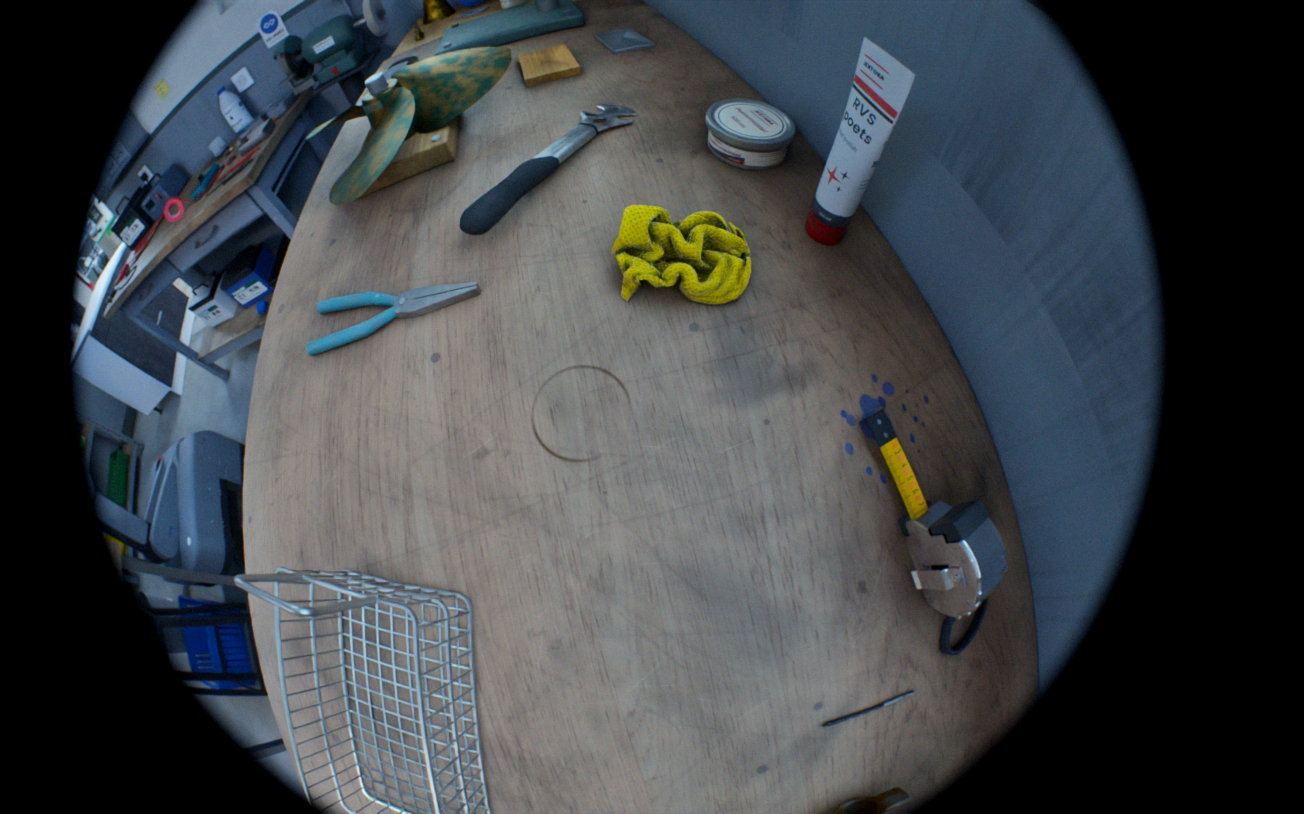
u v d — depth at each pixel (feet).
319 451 0.841
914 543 0.593
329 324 1.027
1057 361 0.469
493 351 0.924
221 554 2.563
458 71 1.282
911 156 0.767
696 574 0.668
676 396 0.834
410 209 1.216
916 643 0.518
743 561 0.669
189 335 5.333
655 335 0.903
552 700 0.566
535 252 1.051
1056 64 0.247
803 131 1.213
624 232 0.884
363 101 1.094
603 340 0.909
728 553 0.679
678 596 0.652
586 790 0.454
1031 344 0.541
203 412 4.415
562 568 0.694
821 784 0.394
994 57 0.381
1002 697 0.363
